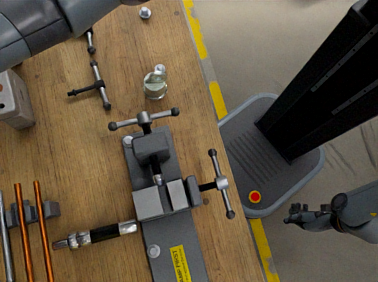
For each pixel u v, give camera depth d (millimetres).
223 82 1601
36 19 340
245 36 1673
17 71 604
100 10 368
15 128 562
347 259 1413
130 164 557
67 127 581
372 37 602
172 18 648
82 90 588
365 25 597
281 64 1641
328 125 894
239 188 1218
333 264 1405
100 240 515
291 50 1664
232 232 548
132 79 611
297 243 1421
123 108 595
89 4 354
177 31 641
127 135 570
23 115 532
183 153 579
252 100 1312
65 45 622
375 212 625
